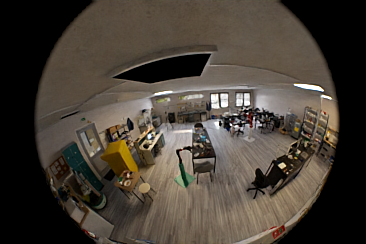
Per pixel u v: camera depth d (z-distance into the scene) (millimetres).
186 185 2102
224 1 54
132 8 54
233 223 821
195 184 2115
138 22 107
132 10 60
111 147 1997
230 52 338
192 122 7488
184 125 7003
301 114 2137
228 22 128
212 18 123
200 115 7924
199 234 746
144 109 6158
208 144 2801
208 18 125
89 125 1999
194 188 1987
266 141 3219
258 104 6478
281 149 2340
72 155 921
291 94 2722
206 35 212
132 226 766
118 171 1879
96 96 633
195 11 101
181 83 1522
